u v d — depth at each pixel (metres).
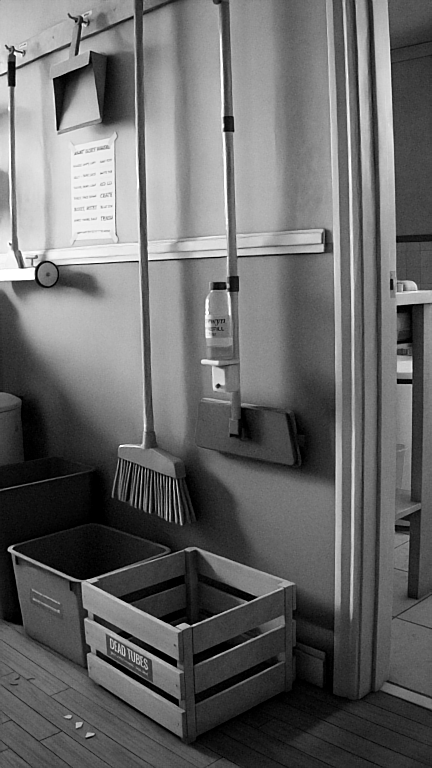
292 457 1.671
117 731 1.547
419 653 1.843
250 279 1.762
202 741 1.507
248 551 1.856
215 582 1.955
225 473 1.887
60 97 2.166
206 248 1.835
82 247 2.216
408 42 4.697
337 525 1.627
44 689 1.720
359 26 1.485
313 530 1.699
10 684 1.739
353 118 1.500
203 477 1.947
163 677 1.511
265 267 1.725
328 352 1.621
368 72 1.513
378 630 1.654
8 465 2.286
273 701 1.657
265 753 1.457
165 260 1.968
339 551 1.629
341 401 1.589
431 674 1.735
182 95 1.863
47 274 2.253
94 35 2.098
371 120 1.527
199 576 1.999
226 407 1.804
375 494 1.619
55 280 2.282
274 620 1.729
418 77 4.816
